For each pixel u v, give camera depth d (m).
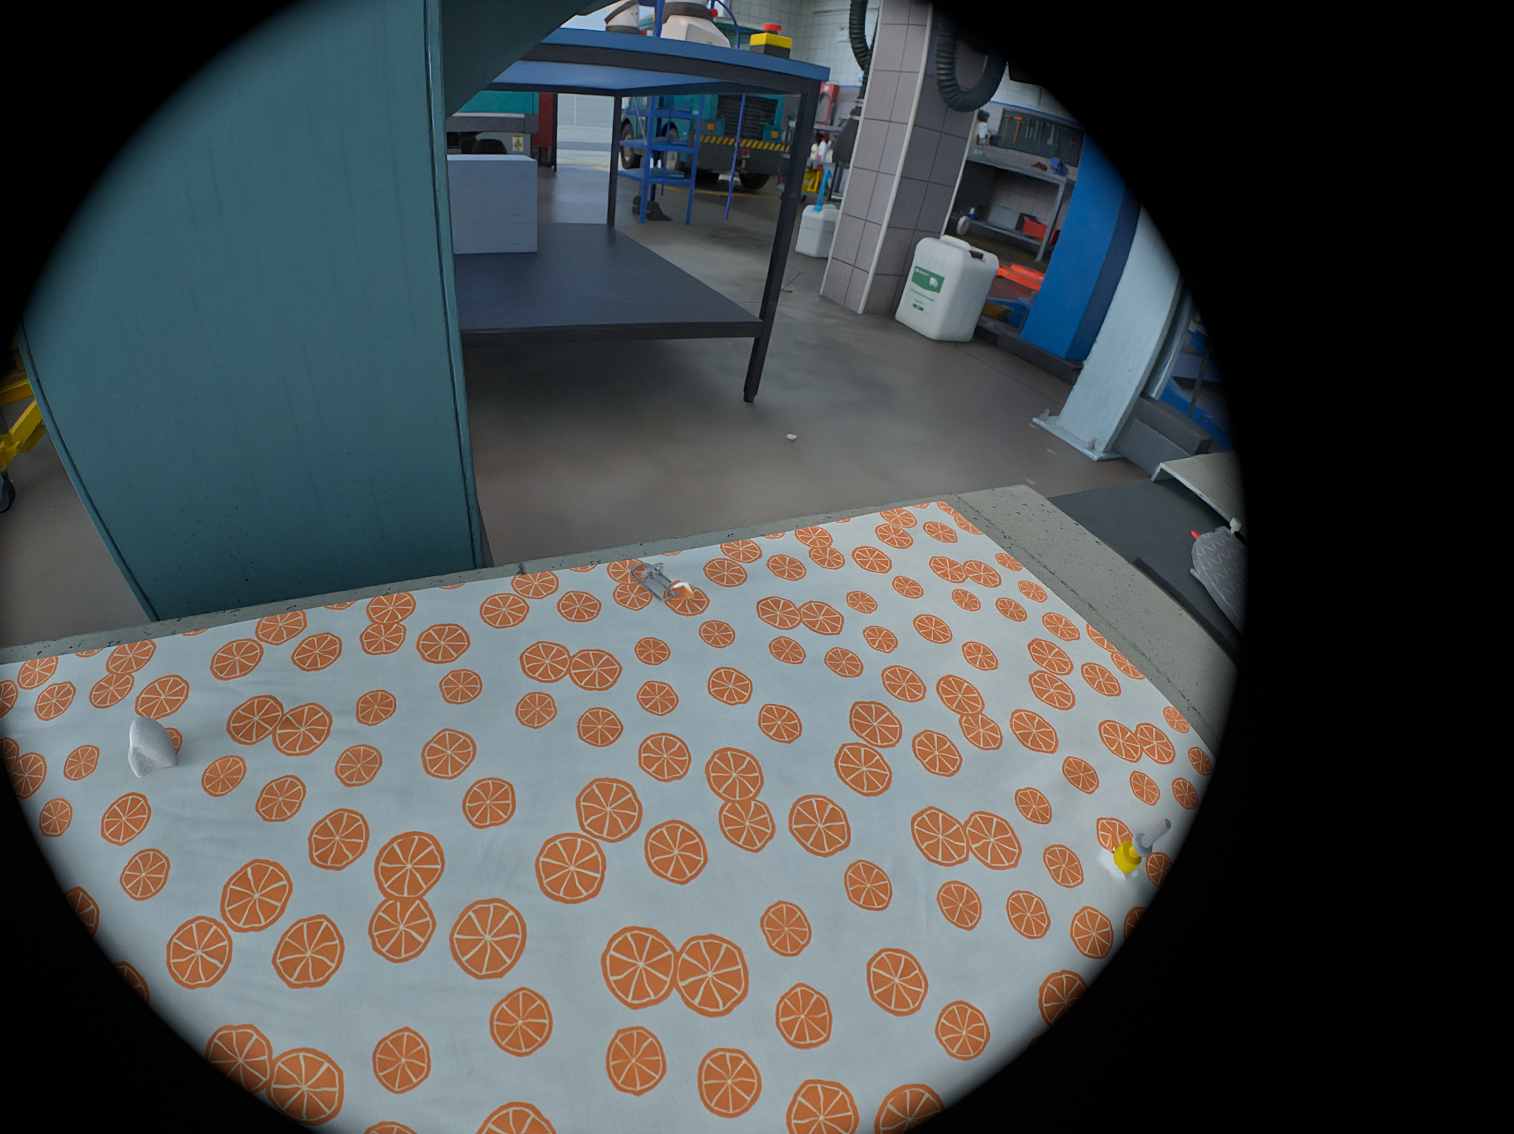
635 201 4.289
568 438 1.327
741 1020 0.337
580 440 1.323
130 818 0.400
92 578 0.863
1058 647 0.619
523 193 1.754
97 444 0.571
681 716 0.523
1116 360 1.391
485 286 1.500
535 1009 0.337
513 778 0.465
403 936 0.364
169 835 0.396
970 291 2.098
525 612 0.614
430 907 0.381
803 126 1.120
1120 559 0.773
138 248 0.473
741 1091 0.304
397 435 0.695
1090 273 1.824
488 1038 0.321
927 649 0.607
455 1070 0.305
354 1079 0.293
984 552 0.757
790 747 0.504
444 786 0.455
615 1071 0.312
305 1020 0.315
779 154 6.344
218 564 0.721
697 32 1.252
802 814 0.454
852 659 0.590
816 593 0.669
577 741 0.496
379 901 0.381
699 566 0.694
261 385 0.602
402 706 0.511
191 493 0.649
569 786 0.463
